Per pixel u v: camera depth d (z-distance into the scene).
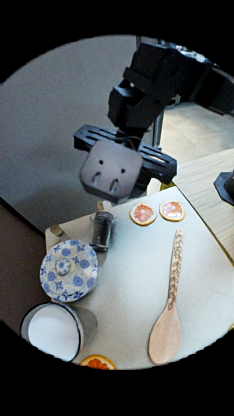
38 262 0.743
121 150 0.128
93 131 0.207
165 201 0.426
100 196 0.135
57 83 0.339
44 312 0.186
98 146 0.126
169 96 0.134
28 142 0.430
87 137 0.206
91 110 0.424
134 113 0.138
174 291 0.286
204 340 0.234
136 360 0.228
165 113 2.746
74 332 0.171
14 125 0.378
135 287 0.310
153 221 0.398
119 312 0.284
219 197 0.577
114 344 0.249
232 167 0.670
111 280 0.322
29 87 0.321
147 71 0.123
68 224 0.415
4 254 0.513
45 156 0.487
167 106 2.944
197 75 0.129
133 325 0.268
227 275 0.302
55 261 0.267
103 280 0.323
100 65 0.338
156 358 0.219
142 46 0.120
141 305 0.288
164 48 0.100
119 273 0.329
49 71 0.310
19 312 0.460
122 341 0.252
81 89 0.370
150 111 0.142
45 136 0.436
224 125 2.388
